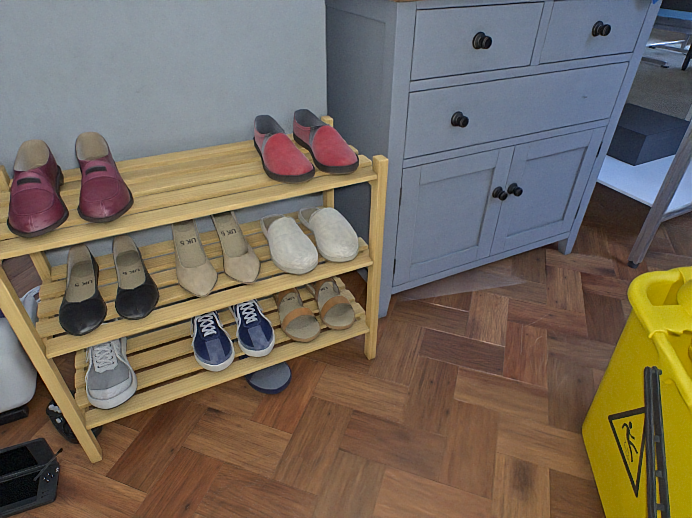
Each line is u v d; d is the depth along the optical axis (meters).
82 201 0.770
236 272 0.984
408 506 0.934
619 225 1.838
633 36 1.223
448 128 1.114
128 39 0.878
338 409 1.123
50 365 0.833
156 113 0.970
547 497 0.951
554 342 1.311
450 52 1.002
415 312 1.411
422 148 1.112
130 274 0.997
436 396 1.156
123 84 0.914
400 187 1.147
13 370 1.021
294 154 0.909
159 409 1.121
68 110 0.897
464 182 1.250
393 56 0.950
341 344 1.300
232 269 0.991
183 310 0.914
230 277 0.993
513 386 1.183
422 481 0.977
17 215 0.725
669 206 1.498
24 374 1.056
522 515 0.921
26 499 0.931
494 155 1.234
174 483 0.971
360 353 1.273
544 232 1.534
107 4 0.835
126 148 0.981
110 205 0.755
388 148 1.067
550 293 1.489
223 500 0.942
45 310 0.912
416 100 1.030
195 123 1.016
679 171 1.379
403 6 0.899
